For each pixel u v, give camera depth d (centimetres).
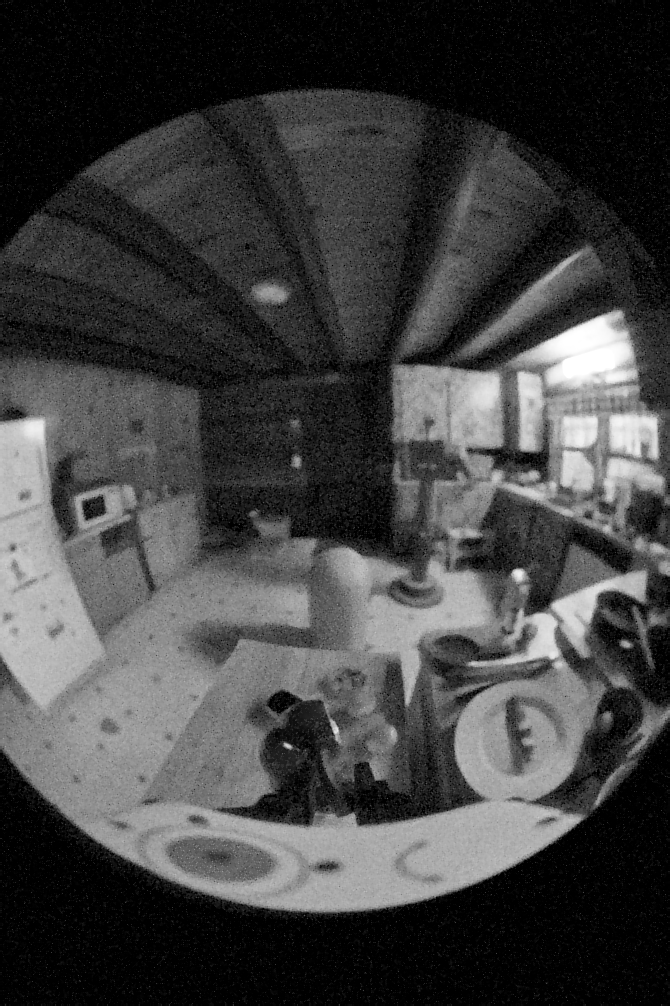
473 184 21.1
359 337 213.8
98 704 72.4
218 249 74.5
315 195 46.9
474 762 17.9
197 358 229.7
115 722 66.8
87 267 42.6
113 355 135.3
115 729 62.3
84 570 124.0
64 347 85.2
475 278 91.8
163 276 82.0
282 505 356.3
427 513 192.3
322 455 331.0
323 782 6.2
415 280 94.0
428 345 219.2
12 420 56.8
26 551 62.6
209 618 182.0
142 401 225.3
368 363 294.4
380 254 88.4
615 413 96.6
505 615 155.9
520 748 17.0
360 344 232.7
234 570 266.8
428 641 49.6
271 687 44.7
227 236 66.3
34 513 70.3
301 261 81.9
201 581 239.3
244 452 346.5
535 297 85.6
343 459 327.4
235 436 343.3
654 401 10.4
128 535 181.0
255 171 25.1
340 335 184.7
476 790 12.7
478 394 247.2
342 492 337.7
